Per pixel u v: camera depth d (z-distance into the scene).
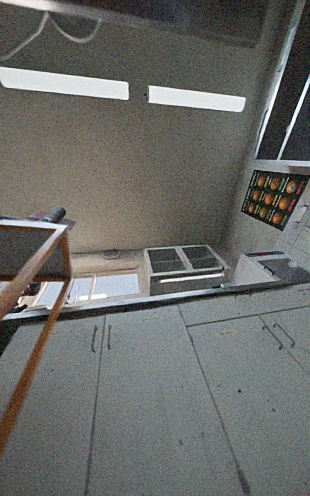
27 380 0.432
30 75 1.493
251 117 2.110
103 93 1.657
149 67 1.681
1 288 1.929
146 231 2.714
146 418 0.554
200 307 0.976
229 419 0.559
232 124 2.110
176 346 0.769
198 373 0.676
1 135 1.739
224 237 2.973
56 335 0.794
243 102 1.926
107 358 0.712
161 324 0.867
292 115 1.462
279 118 1.455
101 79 1.611
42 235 0.672
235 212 2.621
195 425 0.544
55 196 2.160
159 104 1.857
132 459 0.478
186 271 1.802
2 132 1.728
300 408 0.591
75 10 0.380
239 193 2.497
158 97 1.752
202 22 0.419
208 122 2.046
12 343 0.753
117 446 0.498
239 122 2.114
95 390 0.614
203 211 2.721
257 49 1.768
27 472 0.452
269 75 1.864
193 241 3.022
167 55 1.660
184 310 0.952
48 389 0.612
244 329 0.859
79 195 2.211
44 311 0.880
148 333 0.820
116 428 0.531
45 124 1.760
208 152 2.237
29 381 0.436
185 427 0.539
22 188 2.038
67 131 1.827
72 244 2.579
